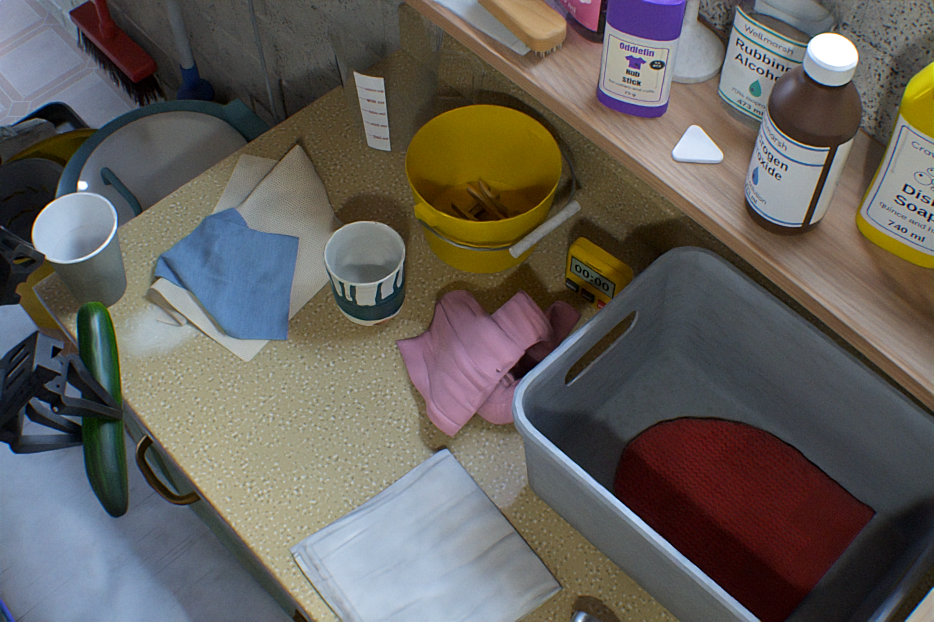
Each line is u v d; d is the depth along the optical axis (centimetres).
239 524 107.0
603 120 93.1
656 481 108.2
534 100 128.5
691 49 94.3
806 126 76.4
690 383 115.5
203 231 124.1
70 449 126.5
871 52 87.6
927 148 75.9
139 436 146.3
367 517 106.9
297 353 117.8
